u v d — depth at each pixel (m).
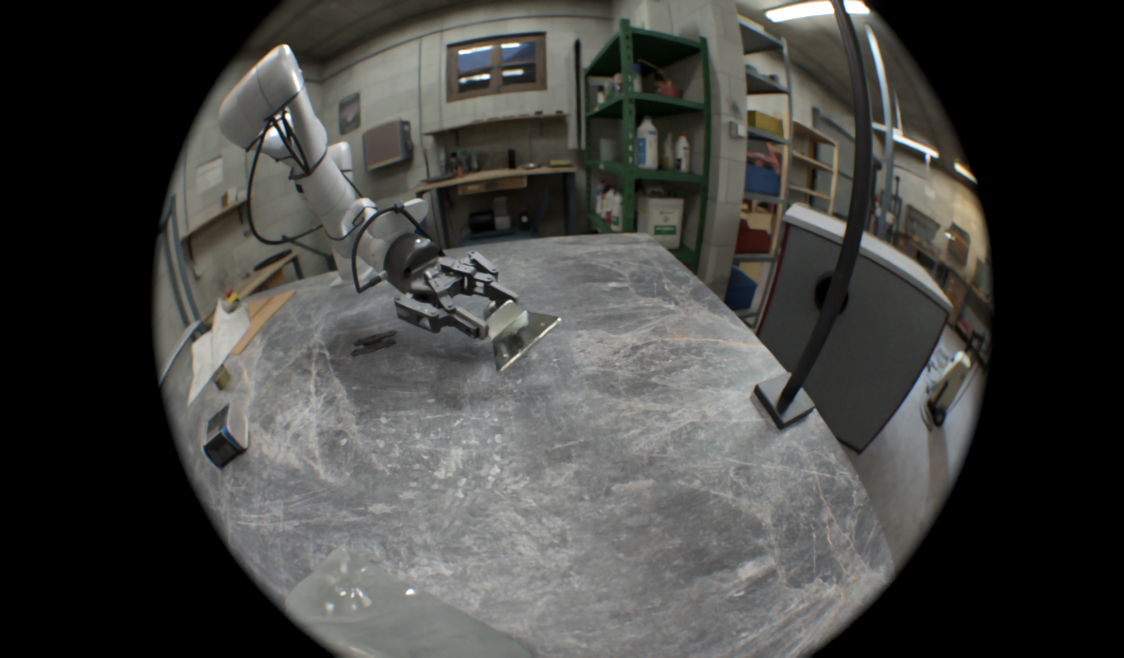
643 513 0.162
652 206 1.182
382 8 0.791
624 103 0.875
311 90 1.116
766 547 0.110
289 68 0.070
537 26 1.517
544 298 0.429
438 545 0.132
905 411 0.653
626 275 0.490
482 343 0.340
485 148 2.099
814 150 2.238
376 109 1.642
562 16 1.465
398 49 1.348
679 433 0.222
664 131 1.353
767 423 0.213
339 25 0.668
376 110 1.648
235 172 0.573
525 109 1.967
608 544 0.143
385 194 2.111
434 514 0.154
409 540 0.129
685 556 0.125
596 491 0.182
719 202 1.043
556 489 0.184
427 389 0.271
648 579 0.114
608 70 1.335
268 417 0.180
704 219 1.157
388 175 2.025
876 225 2.907
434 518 0.151
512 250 0.613
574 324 0.371
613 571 0.123
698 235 1.196
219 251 0.582
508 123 2.013
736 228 1.116
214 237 0.505
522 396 0.268
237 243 0.776
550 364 0.308
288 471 0.135
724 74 0.733
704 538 0.134
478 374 0.294
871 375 0.600
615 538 0.146
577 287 0.456
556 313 0.394
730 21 0.567
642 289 0.446
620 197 1.429
